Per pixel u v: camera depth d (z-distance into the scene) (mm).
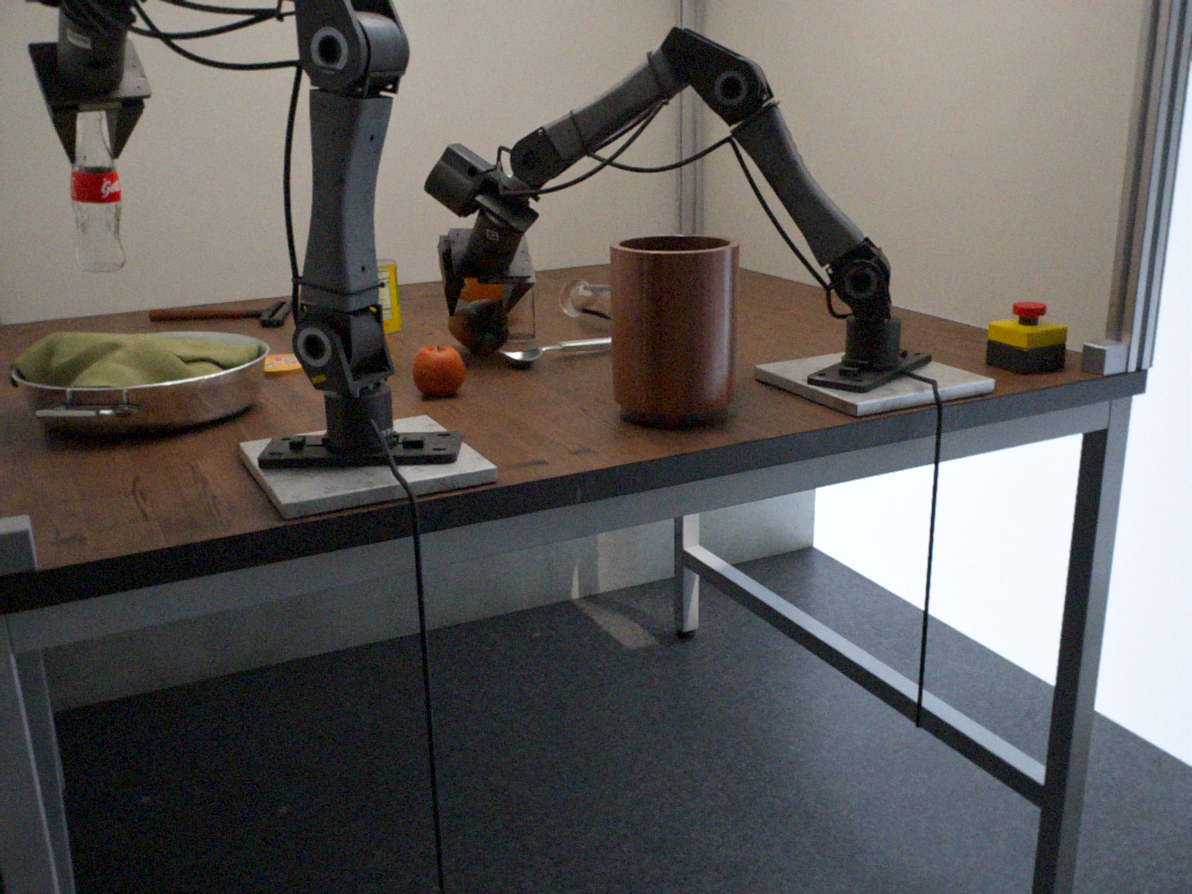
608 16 2221
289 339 1760
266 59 1973
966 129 1711
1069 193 1566
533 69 2183
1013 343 1488
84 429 1283
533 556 2776
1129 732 2246
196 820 2042
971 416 1381
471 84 2139
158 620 1025
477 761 2197
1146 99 1404
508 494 1134
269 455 1146
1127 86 1462
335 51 1024
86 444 1283
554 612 2786
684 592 2602
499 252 1508
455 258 1540
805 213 1376
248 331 1820
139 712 2390
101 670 2415
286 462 1139
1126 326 1471
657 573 2941
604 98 1389
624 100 1384
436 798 1144
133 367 1301
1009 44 1616
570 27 2193
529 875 1886
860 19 1874
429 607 2696
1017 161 1636
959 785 2094
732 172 2262
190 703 2420
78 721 2361
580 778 2138
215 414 1325
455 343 1713
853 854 1919
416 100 2102
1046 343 1483
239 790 2124
